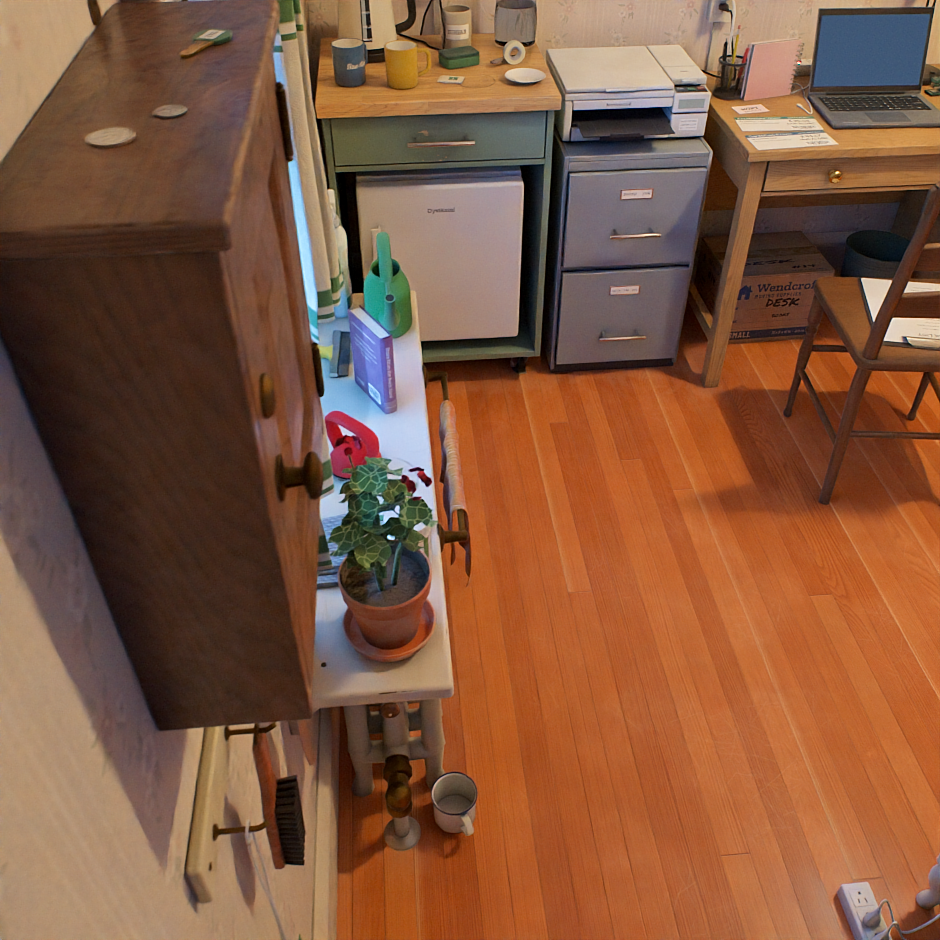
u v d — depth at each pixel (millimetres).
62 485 510
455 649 2087
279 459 572
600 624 2140
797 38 2527
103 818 550
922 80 2567
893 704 1977
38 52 523
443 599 1392
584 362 2842
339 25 2424
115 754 579
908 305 2052
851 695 1994
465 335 2729
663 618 2154
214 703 654
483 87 2301
